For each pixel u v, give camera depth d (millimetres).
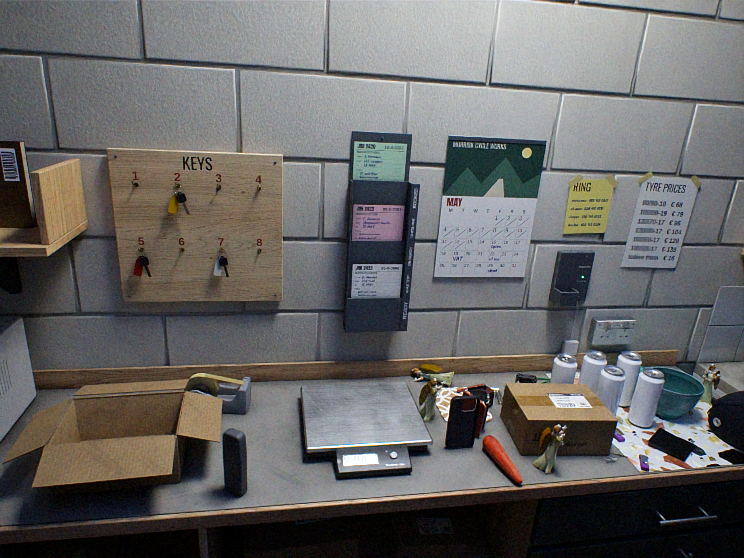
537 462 1282
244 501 1120
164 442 1096
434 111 1418
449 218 1525
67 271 1393
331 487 1177
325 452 1258
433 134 1440
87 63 1235
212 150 1353
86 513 1060
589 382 1527
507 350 1731
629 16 1422
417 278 1581
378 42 1332
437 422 1442
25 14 1179
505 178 1513
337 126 1387
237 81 1310
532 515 1282
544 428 1299
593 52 1439
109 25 1217
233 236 1418
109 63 1244
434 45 1359
